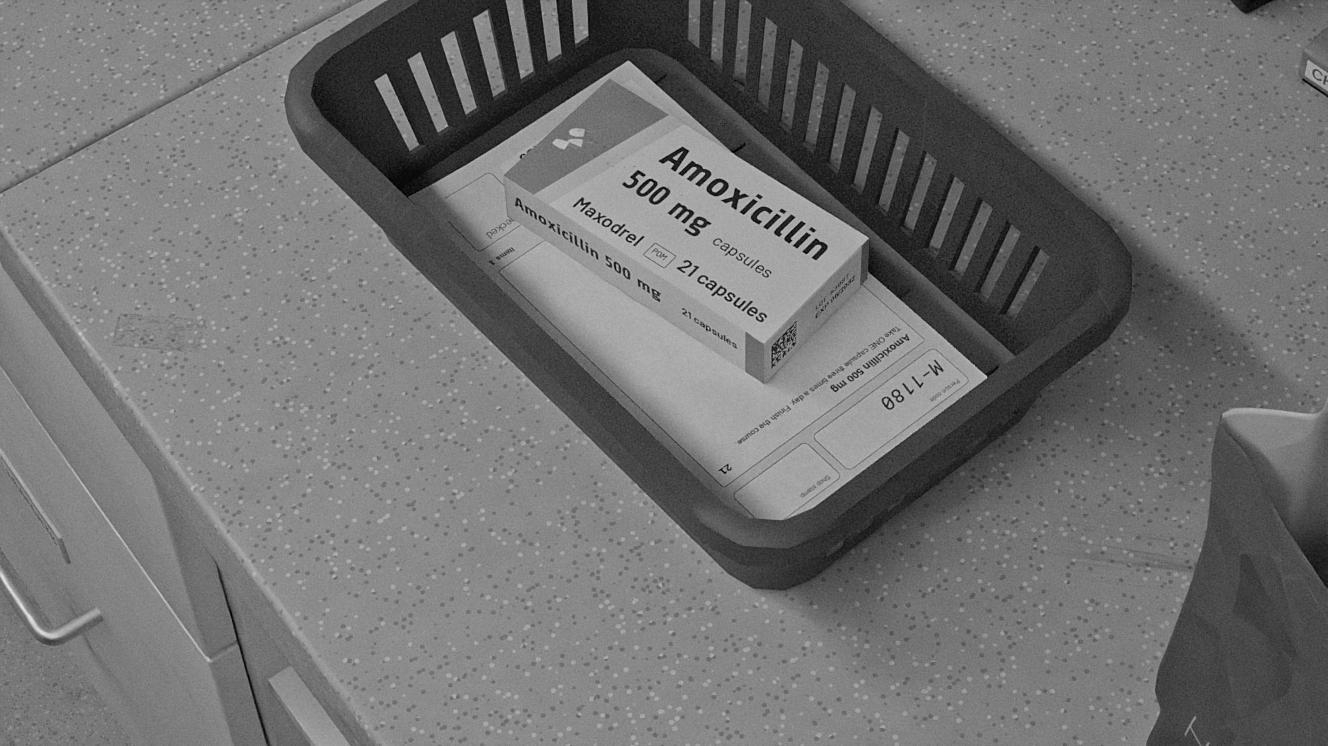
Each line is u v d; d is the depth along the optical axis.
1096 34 1.156
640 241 1.064
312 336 1.080
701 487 0.950
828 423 1.048
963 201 1.049
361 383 1.067
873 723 0.984
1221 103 1.135
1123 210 1.106
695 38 1.158
